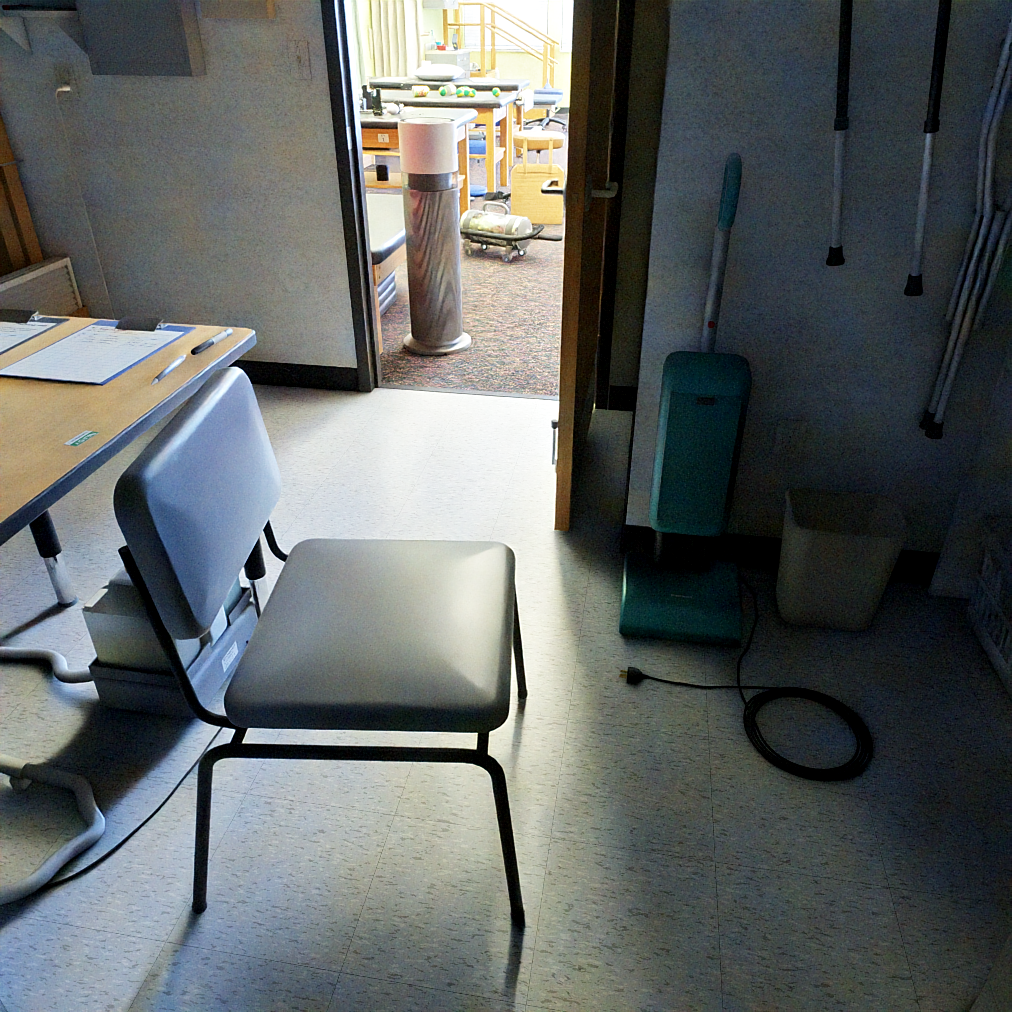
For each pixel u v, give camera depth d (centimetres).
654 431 213.4
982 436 193.9
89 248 322.0
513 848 129.9
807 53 165.4
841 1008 127.2
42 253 326.4
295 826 155.1
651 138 269.1
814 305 190.5
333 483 268.4
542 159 872.1
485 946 135.3
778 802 160.4
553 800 160.6
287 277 314.6
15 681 188.3
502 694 123.2
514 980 130.6
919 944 136.0
